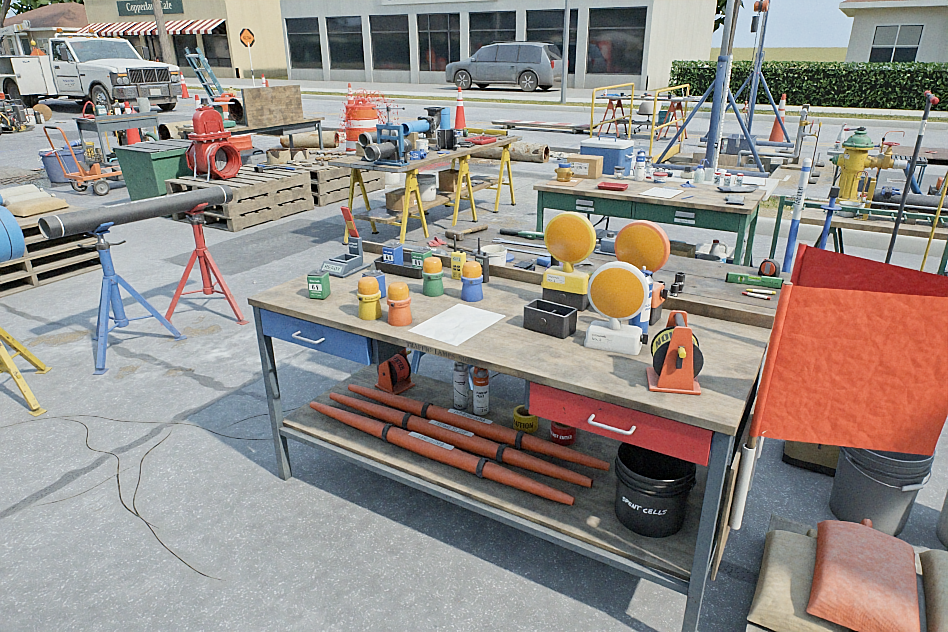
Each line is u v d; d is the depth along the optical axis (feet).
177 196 13.190
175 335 13.350
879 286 5.760
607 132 44.573
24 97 62.457
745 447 5.747
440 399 9.270
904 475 7.509
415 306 7.686
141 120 31.140
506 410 8.984
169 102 59.419
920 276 5.506
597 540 6.617
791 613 6.084
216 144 21.453
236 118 26.063
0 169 30.139
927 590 6.133
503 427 8.164
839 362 5.280
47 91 60.599
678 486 6.355
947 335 5.029
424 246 10.668
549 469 7.457
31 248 16.845
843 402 5.405
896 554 6.296
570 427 8.140
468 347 6.635
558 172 15.266
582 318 7.330
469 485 7.453
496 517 7.117
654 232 6.832
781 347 5.326
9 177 30.086
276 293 8.106
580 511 7.030
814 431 5.565
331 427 8.598
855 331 5.147
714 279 9.117
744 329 7.032
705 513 5.706
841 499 8.152
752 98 36.326
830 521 6.834
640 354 6.471
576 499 7.217
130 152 22.413
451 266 8.530
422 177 21.295
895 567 6.133
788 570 6.502
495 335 6.908
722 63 27.060
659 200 13.619
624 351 6.472
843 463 8.056
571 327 6.866
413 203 20.164
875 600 5.792
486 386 8.714
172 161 22.639
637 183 15.152
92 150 33.847
